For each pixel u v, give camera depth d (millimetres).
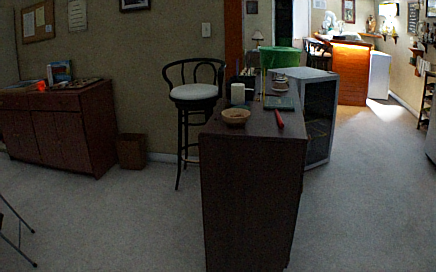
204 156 1168
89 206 2010
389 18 4703
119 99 2575
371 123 3515
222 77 2105
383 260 1363
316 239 1643
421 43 3247
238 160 1139
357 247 1517
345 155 2695
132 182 2355
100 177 2420
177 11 2155
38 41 2561
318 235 1676
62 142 2295
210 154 1158
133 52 2371
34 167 2560
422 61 3336
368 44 3798
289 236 1226
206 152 1159
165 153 2673
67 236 1663
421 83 3533
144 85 2463
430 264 1236
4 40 2443
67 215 1881
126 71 2453
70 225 1777
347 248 1525
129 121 2637
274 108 1353
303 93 2124
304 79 2084
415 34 3565
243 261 1349
